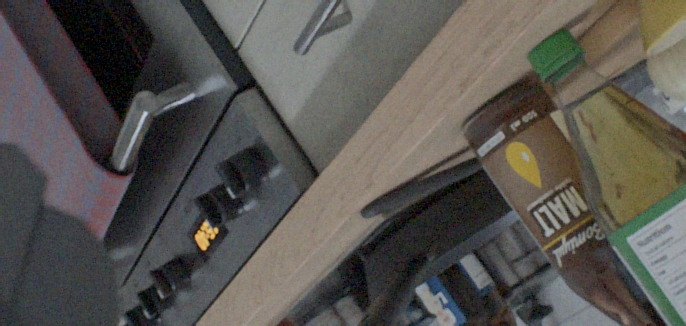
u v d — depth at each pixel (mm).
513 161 775
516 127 773
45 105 1147
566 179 765
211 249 1160
